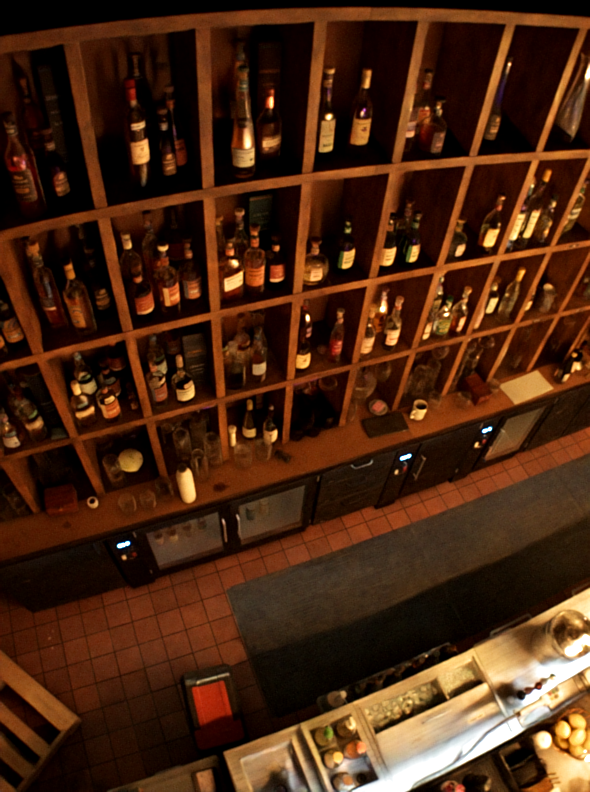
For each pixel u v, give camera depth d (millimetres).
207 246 1875
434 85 2020
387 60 1696
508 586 3565
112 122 1712
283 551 3637
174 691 3039
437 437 3216
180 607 3354
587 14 1667
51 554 2611
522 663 2517
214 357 2330
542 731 1978
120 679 3051
